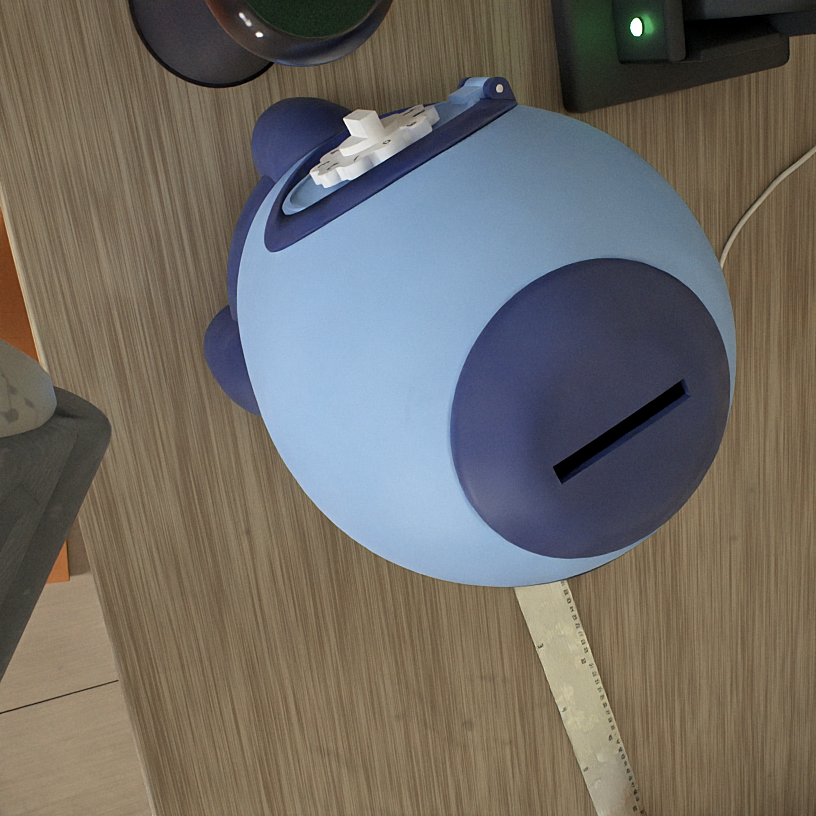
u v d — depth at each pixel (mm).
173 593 411
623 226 220
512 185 221
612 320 206
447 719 474
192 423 393
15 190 349
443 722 473
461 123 239
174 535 404
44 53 340
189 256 374
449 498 222
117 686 1397
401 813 481
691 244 232
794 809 569
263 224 292
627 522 220
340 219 236
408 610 449
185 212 369
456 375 212
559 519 215
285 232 253
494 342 207
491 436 208
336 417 230
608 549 230
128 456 389
